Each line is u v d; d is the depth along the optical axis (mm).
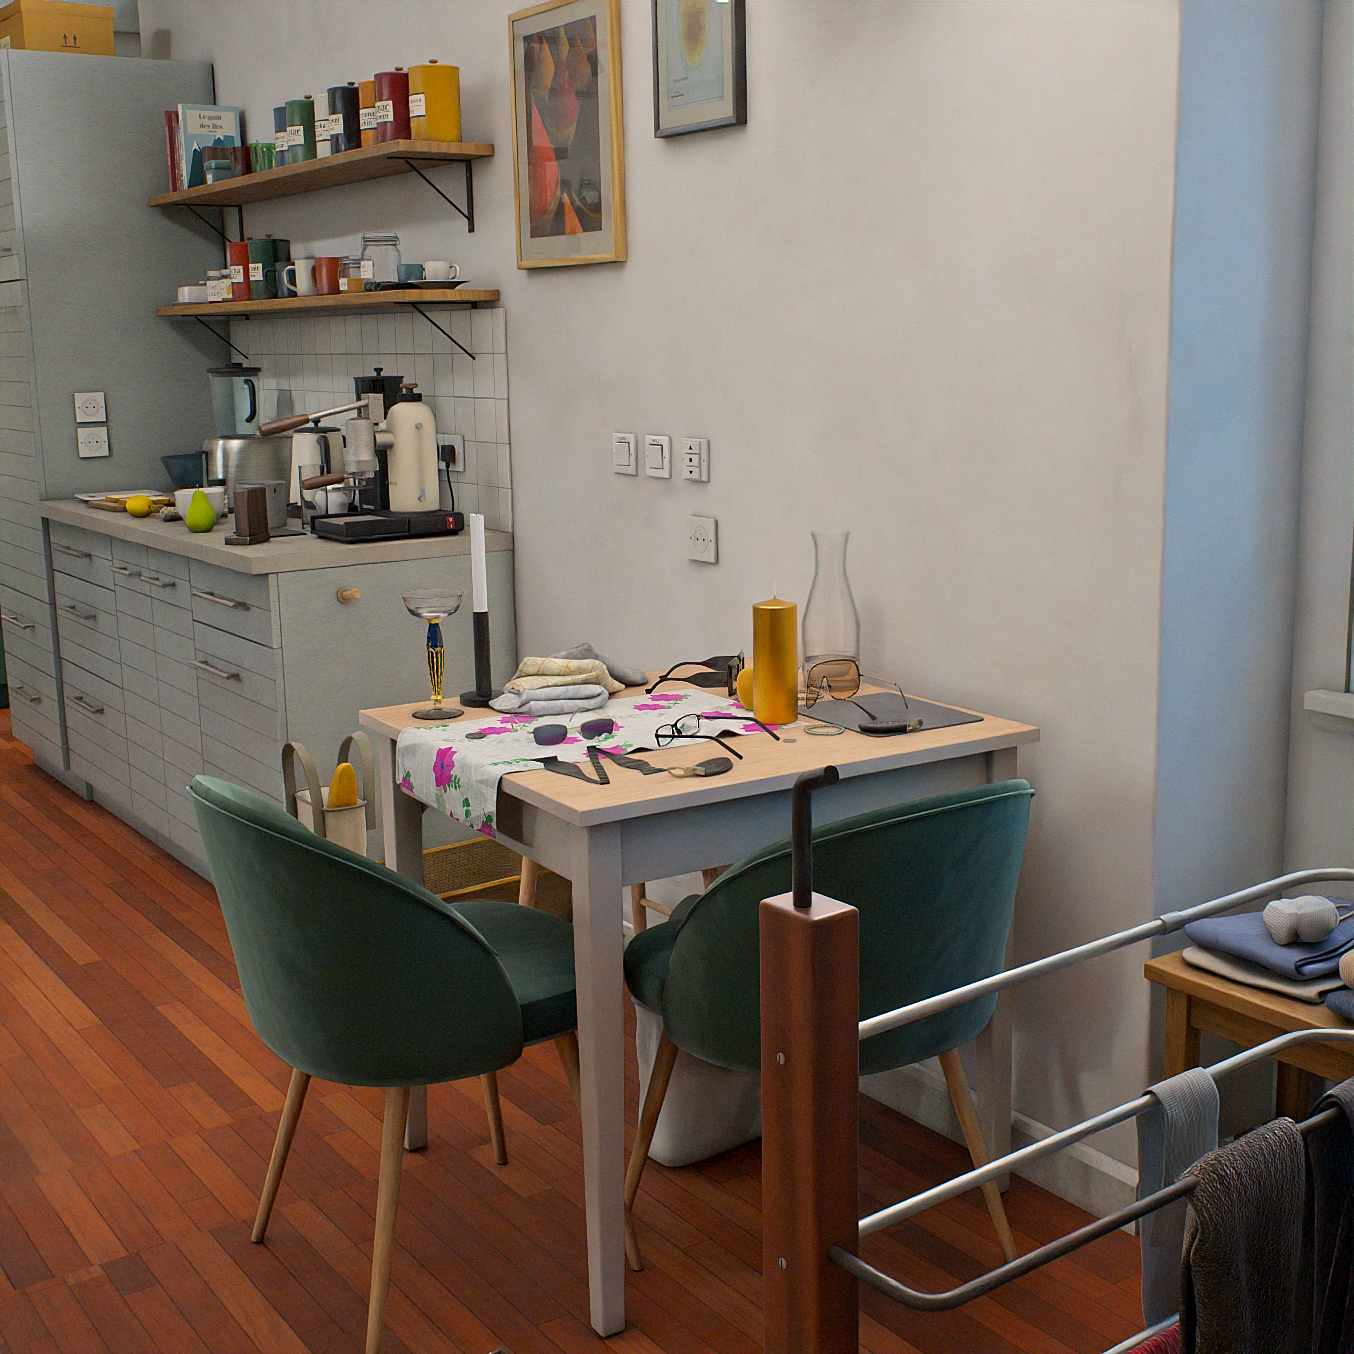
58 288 4920
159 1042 3377
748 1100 2887
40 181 4851
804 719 2664
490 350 3895
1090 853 2584
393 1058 2234
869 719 2641
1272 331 2466
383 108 3803
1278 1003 2295
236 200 4852
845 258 2875
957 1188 1158
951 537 2747
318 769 3739
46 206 4870
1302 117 2436
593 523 3637
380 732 2722
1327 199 2461
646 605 3506
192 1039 3388
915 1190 2738
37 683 5255
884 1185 2756
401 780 2632
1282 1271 1174
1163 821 2486
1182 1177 1135
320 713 3723
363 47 4254
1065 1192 2697
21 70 4782
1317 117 2454
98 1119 3046
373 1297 2292
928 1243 2578
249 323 5071
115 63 4919
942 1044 2314
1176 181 2311
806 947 1015
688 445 3288
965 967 2294
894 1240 2589
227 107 4885
